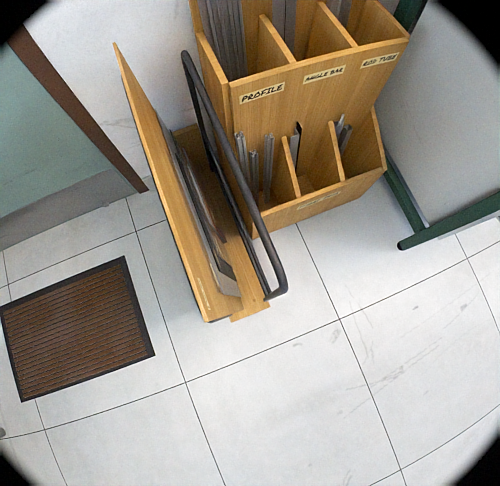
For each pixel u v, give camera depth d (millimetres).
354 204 1079
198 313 1001
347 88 627
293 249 1045
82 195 963
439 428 889
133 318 998
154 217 1085
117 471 884
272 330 983
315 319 988
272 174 933
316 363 956
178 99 733
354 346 964
